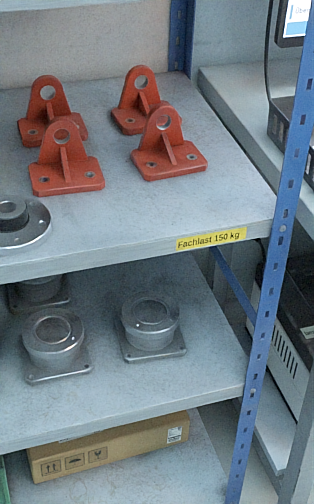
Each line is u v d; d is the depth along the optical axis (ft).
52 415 3.884
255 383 4.119
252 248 5.810
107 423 3.930
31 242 3.084
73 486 4.954
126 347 4.240
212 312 4.560
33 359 4.100
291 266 5.326
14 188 3.468
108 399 3.985
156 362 4.212
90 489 4.941
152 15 4.302
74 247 3.140
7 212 3.219
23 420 3.850
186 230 3.270
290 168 3.191
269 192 3.538
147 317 4.410
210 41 4.534
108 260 3.202
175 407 4.041
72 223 3.273
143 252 3.240
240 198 3.487
